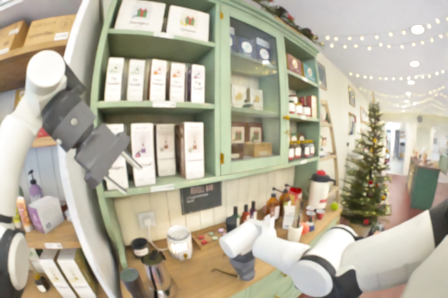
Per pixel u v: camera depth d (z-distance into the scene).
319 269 0.167
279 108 0.854
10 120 0.088
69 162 0.310
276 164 0.866
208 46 0.594
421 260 0.060
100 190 0.432
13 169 0.093
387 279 0.093
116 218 0.622
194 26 0.559
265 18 0.716
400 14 0.440
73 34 0.241
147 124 0.524
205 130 0.714
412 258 0.073
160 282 0.398
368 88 2.442
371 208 1.487
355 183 1.767
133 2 0.403
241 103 0.891
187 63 0.760
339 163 2.118
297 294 0.928
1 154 0.073
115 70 0.429
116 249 0.663
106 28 0.363
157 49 0.576
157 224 0.762
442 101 1.322
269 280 0.614
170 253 0.652
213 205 0.927
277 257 0.283
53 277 0.255
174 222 0.813
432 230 0.063
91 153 0.221
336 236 0.219
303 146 1.071
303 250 0.257
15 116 0.114
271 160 0.839
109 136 0.248
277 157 0.864
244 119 0.993
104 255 0.449
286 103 0.869
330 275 0.154
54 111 0.153
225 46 0.623
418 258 0.065
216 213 0.954
